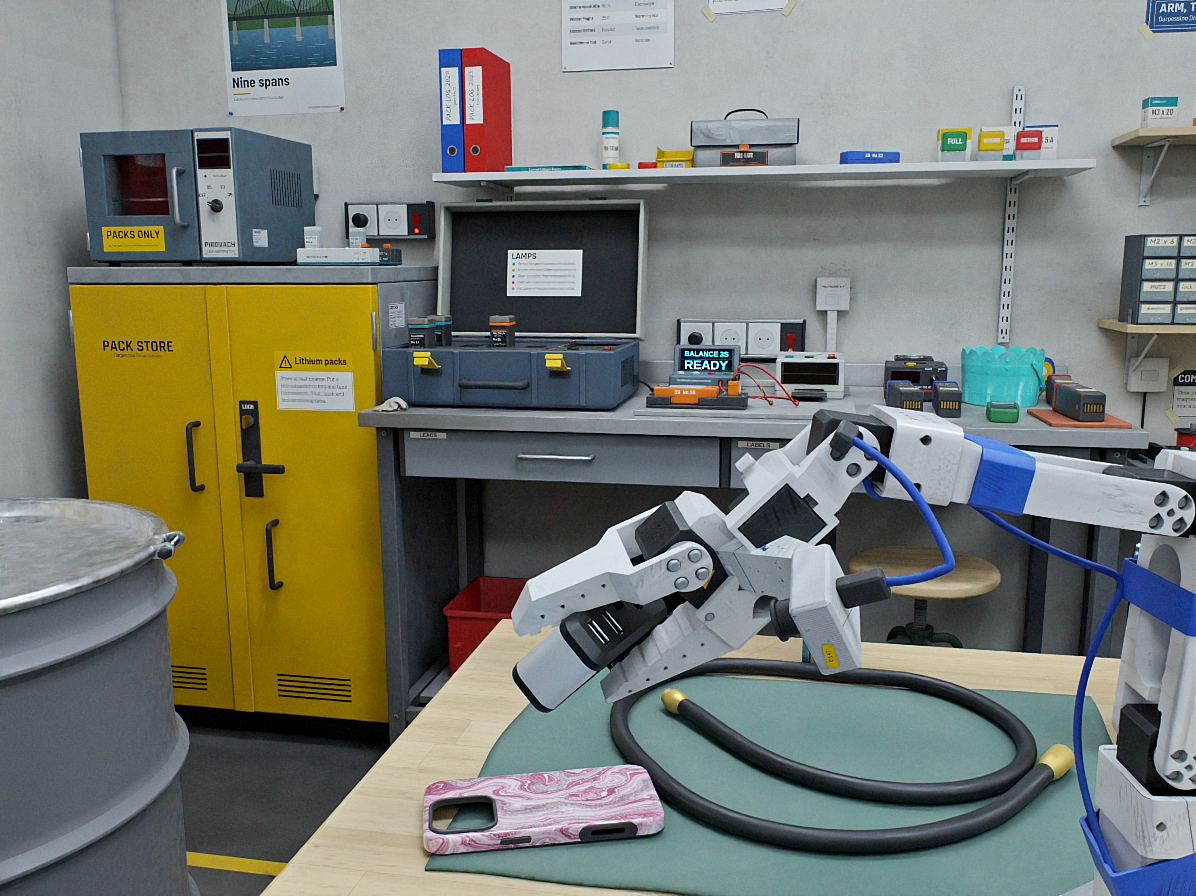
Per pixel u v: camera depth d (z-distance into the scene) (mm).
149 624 1338
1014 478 435
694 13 2695
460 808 700
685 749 786
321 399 2487
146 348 2556
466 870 630
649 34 2722
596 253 2695
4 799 1159
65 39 2816
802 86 2674
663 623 491
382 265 2696
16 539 1476
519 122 2833
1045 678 922
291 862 644
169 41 2989
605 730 819
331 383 2475
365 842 665
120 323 2558
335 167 2957
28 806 1180
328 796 2430
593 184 2771
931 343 2723
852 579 393
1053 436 2033
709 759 770
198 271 2493
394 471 2367
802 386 2413
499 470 2303
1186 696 450
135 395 2585
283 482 2546
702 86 2723
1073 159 2341
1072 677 924
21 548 1429
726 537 452
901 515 2816
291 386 2497
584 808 675
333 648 2599
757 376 2807
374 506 2509
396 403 2337
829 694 882
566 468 2272
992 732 813
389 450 2357
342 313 2439
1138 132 2345
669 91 2741
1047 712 846
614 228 2686
